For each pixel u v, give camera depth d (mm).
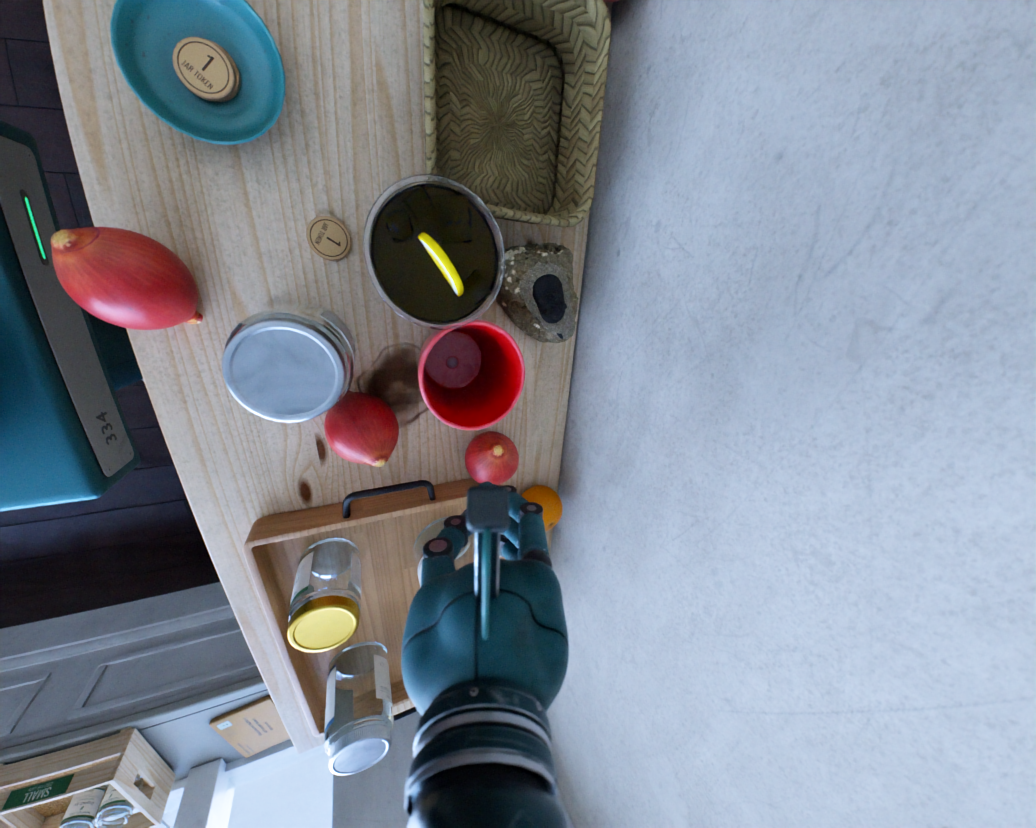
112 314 207
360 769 385
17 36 544
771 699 260
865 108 174
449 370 382
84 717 722
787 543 240
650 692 394
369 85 268
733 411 268
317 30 242
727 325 265
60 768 614
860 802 207
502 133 318
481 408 352
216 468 321
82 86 199
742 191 242
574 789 621
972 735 159
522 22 278
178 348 276
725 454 279
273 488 352
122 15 184
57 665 818
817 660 228
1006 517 146
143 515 945
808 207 206
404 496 406
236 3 206
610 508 431
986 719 154
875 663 197
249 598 383
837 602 214
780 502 242
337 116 267
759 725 271
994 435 148
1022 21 121
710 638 309
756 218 235
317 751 966
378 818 633
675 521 335
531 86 314
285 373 215
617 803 486
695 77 261
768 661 260
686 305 297
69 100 199
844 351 199
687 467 315
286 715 469
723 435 279
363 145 282
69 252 182
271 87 235
